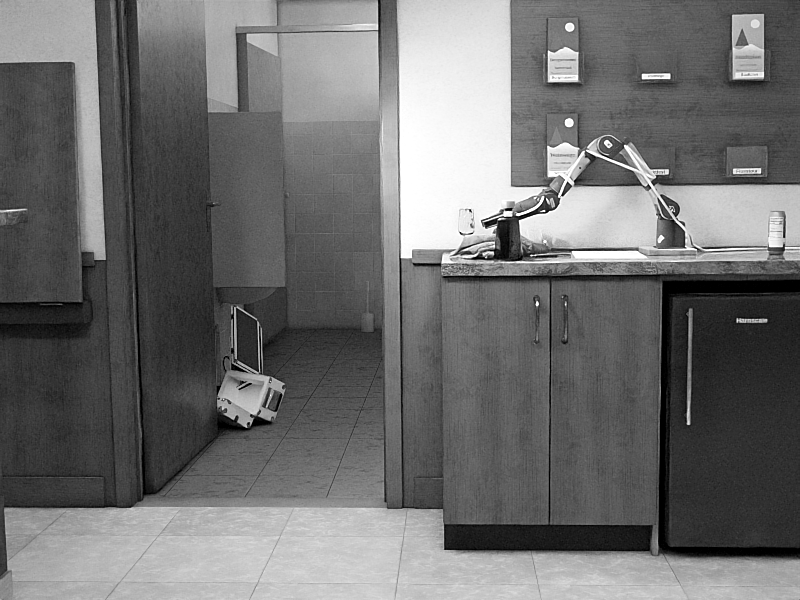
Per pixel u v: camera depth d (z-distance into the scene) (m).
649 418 3.131
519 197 3.553
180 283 4.191
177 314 4.150
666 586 2.956
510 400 3.144
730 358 3.076
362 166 8.043
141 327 3.812
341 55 7.956
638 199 3.535
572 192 3.543
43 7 3.556
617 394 3.127
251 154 5.377
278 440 4.681
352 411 5.255
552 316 3.110
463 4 3.490
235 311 5.126
